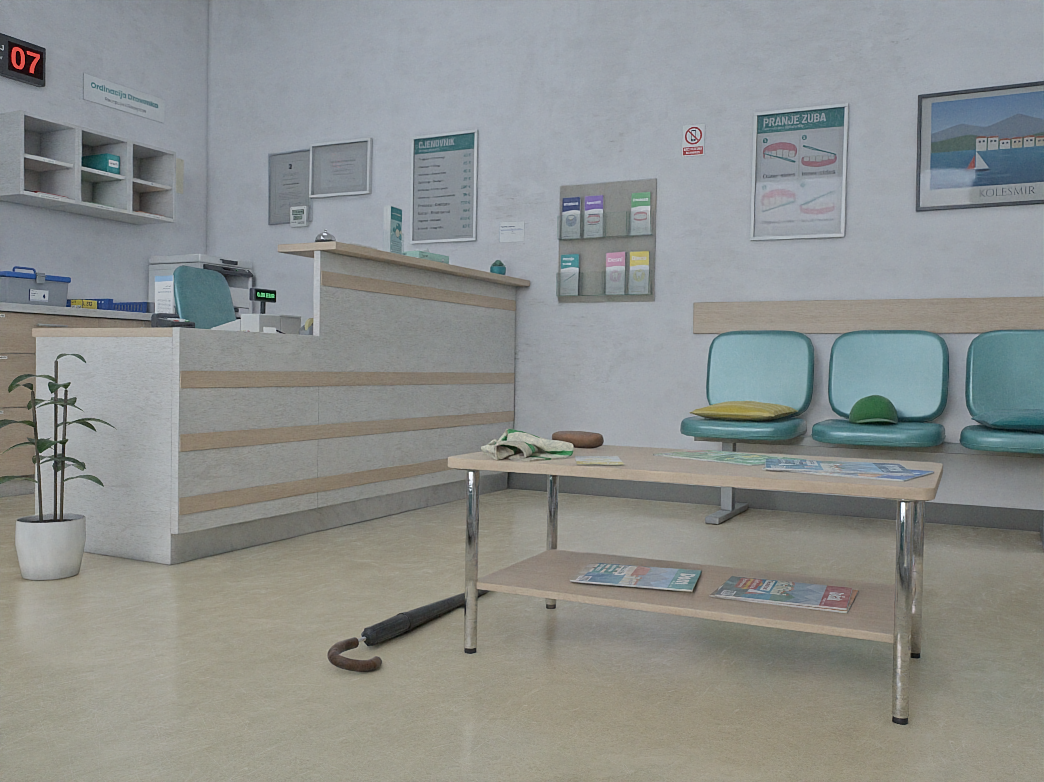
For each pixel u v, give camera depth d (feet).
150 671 6.444
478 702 5.952
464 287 14.824
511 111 16.443
